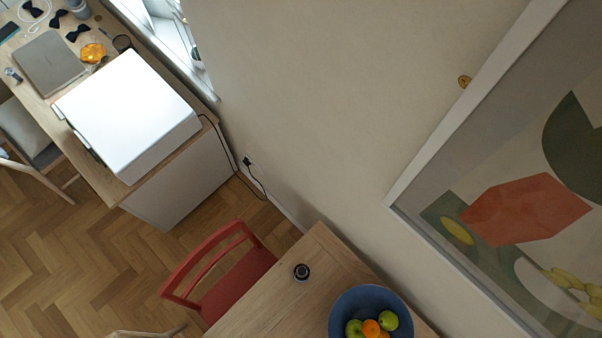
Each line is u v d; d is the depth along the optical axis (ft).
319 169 3.866
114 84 5.214
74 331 6.848
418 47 1.605
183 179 6.218
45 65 5.859
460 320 3.834
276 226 7.516
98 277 7.172
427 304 4.356
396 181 2.511
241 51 3.202
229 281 5.720
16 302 7.015
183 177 6.170
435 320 4.590
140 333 4.778
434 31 1.479
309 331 4.595
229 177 7.617
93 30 6.172
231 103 4.708
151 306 6.998
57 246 7.371
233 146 6.784
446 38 1.459
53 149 6.353
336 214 4.623
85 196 7.719
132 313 6.955
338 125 2.767
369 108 2.264
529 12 1.072
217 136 6.050
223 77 4.166
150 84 5.216
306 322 4.630
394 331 4.524
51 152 6.337
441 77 1.626
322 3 1.894
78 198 7.704
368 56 1.913
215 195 7.732
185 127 5.197
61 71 5.822
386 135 2.336
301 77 2.673
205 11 3.184
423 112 1.893
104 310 6.971
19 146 6.391
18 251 7.336
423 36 1.540
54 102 5.126
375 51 1.842
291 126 3.585
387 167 2.640
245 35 2.901
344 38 1.960
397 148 2.346
